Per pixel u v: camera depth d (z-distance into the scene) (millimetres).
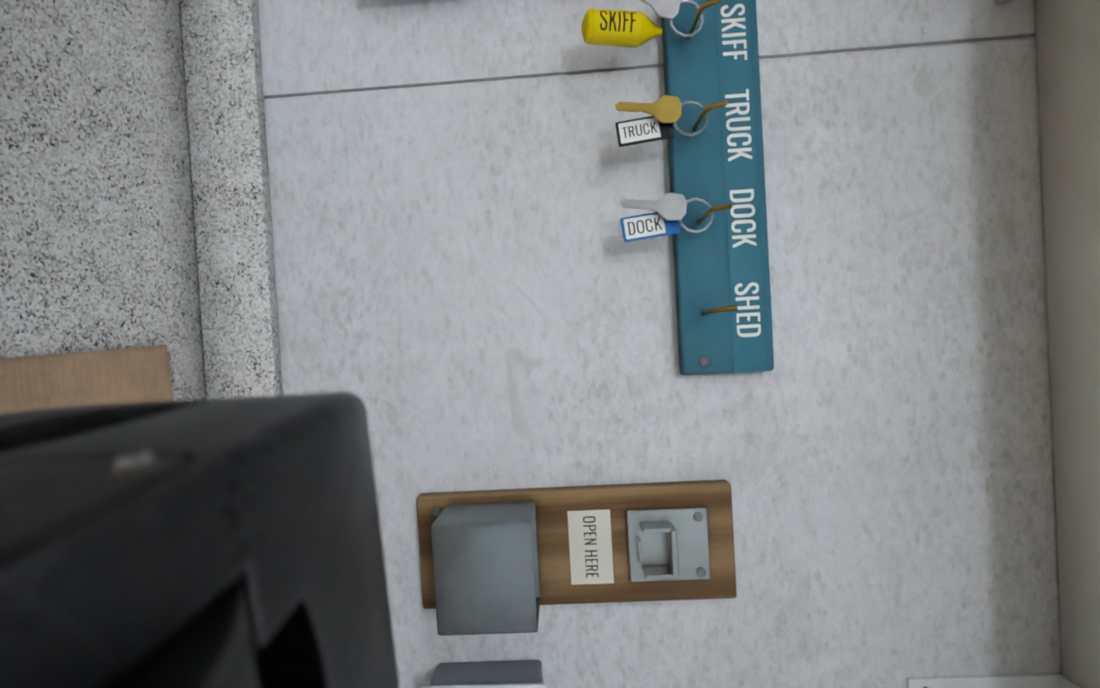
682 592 482
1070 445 462
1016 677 483
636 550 479
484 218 500
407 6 500
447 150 500
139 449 56
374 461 509
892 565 489
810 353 489
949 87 479
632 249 494
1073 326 453
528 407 501
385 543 510
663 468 497
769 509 493
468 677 482
